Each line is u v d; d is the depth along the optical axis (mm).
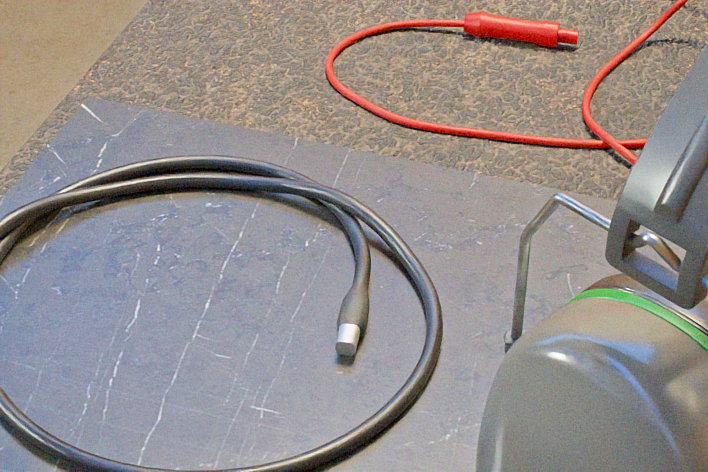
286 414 547
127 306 592
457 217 637
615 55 740
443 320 587
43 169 662
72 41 2443
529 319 588
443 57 738
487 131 683
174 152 673
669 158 390
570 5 777
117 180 652
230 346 575
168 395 554
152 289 600
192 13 769
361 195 649
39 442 529
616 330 421
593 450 413
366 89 715
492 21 744
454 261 615
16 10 2518
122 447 534
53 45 2433
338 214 631
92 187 640
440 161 671
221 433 539
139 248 620
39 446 529
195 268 610
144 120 692
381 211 640
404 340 578
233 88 716
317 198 635
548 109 703
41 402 551
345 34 754
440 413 548
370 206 643
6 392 555
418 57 738
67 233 628
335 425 543
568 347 421
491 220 636
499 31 744
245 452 532
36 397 553
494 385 443
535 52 742
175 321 586
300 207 642
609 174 664
